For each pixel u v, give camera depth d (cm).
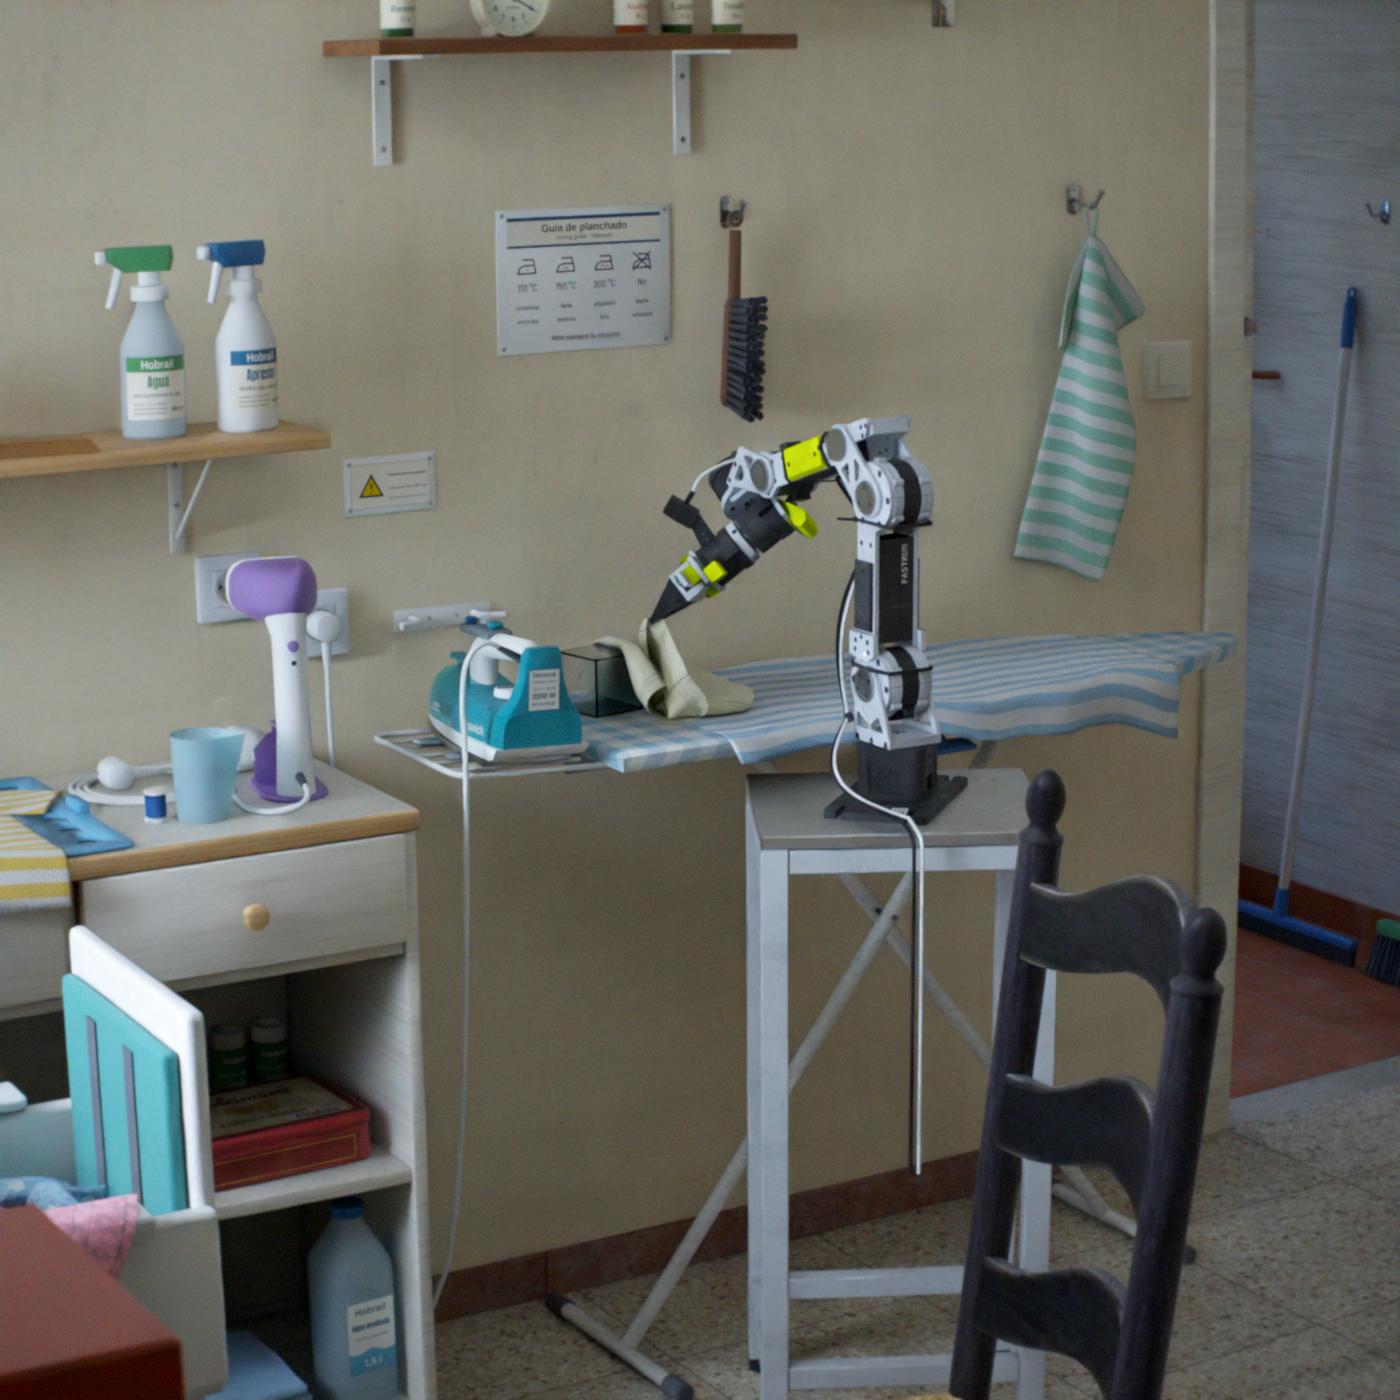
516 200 390.1
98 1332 44.3
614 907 416.9
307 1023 386.3
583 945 415.5
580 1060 418.5
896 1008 445.0
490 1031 410.3
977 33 421.9
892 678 361.0
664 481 409.0
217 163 368.2
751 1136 389.3
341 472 384.4
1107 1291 258.0
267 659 383.8
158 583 374.3
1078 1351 263.6
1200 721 464.9
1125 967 258.1
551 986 414.0
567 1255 422.0
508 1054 412.4
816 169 412.4
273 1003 390.6
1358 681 579.0
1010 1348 377.0
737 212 403.9
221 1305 266.6
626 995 420.5
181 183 366.3
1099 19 432.3
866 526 360.9
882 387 424.3
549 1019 414.8
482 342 391.3
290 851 344.3
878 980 442.4
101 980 281.4
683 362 407.2
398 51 359.5
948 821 357.9
